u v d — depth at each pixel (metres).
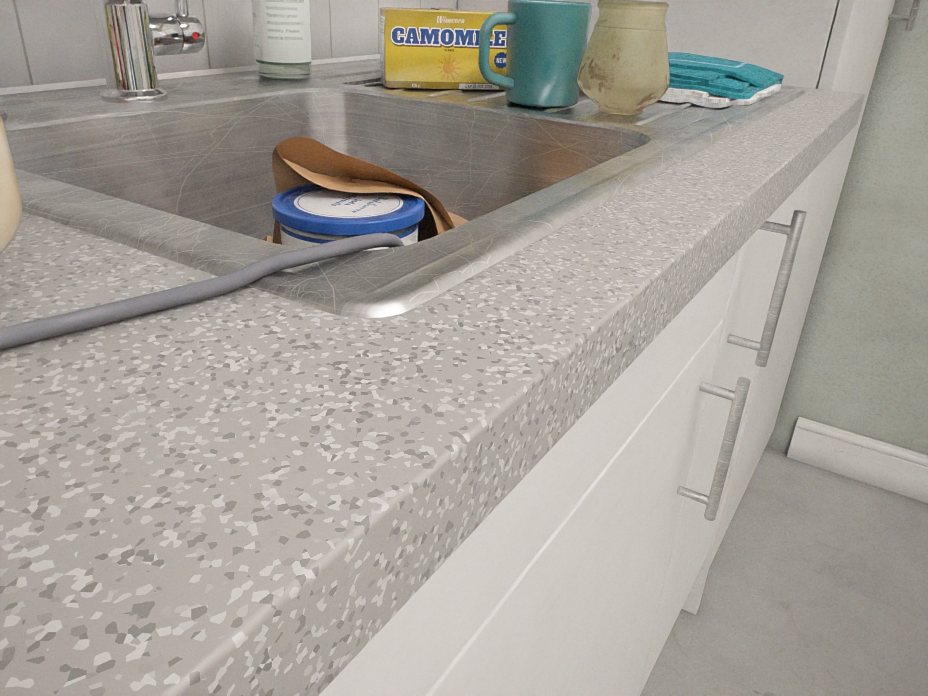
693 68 0.823
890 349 1.586
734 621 1.317
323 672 0.163
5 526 0.156
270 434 0.191
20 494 0.165
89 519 0.159
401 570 0.182
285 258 0.281
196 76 0.789
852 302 1.593
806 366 1.697
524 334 0.251
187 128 0.625
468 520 0.209
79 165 0.553
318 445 0.187
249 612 0.138
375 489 0.172
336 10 0.942
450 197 0.717
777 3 0.935
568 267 0.312
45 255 0.298
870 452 1.676
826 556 1.479
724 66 0.837
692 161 0.512
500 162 0.676
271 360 0.227
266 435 0.190
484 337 0.248
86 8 0.675
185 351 0.230
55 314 0.249
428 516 0.186
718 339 0.732
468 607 0.344
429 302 0.272
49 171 0.535
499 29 0.779
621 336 0.289
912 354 1.566
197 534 0.156
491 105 0.682
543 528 0.410
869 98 1.438
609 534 0.557
